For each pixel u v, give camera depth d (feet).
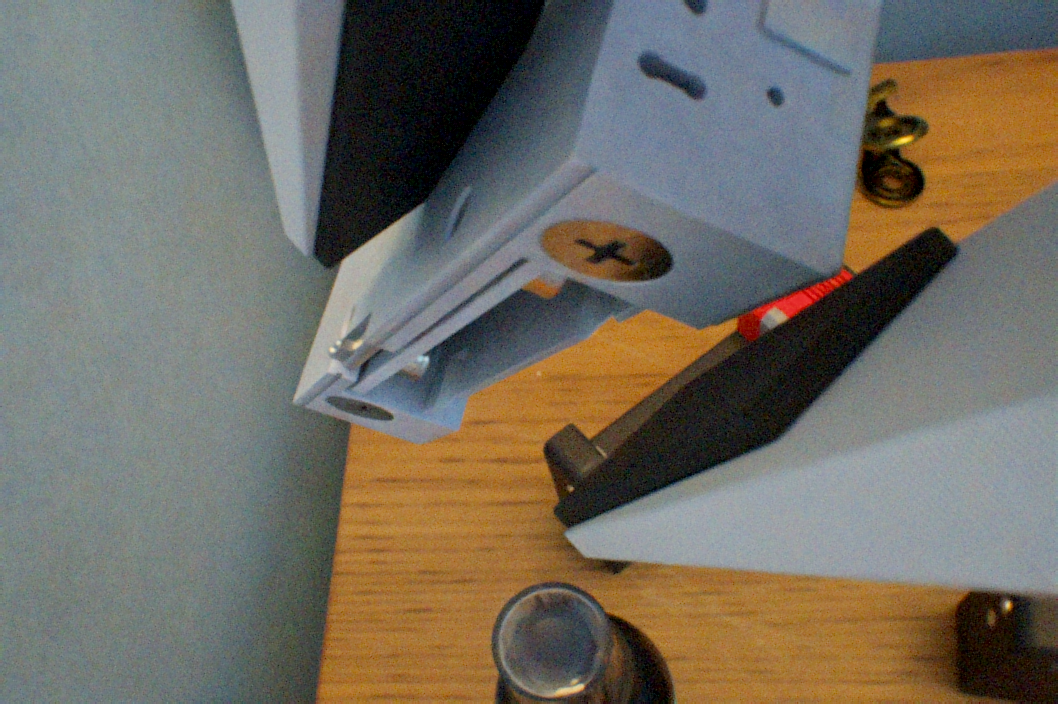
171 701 0.936
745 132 0.165
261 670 1.141
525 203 0.167
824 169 0.171
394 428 0.354
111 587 0.847
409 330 0.246
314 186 0.208
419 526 1.094
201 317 1.040
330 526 1.397
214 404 1.059
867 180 1.234
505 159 0.190
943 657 0.941
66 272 0.808
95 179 0.857
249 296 1.165
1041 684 0.835
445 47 0.178
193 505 1.000
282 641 1.206
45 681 0.753
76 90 0.836
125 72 0.916
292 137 0.186
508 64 0.212
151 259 0.945
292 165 0.199
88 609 0.813
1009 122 1.254
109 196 0.878
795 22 0.174
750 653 0.970
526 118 0.187
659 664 0.681
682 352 1.156
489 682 0.995
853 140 0.175
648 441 0.204
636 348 1.168
